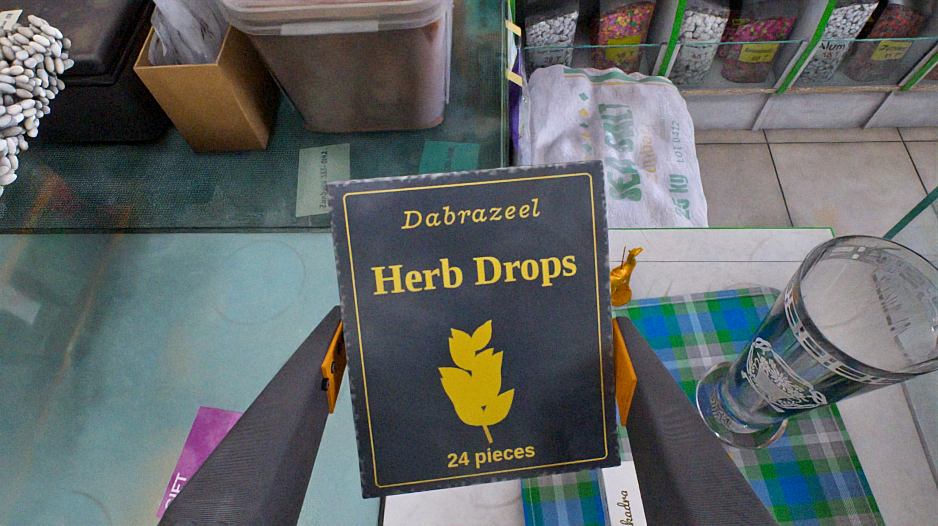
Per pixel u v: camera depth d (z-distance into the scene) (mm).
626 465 391
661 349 459
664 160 1190
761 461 412
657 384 145
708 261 502
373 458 161
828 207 1591
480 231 155
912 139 1692
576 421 165
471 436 162
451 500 416
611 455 167
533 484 414
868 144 1693
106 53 525
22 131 403
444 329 157
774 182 1645
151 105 591
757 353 324
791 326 278
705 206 1150
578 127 1252
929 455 407
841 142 1707
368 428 159
